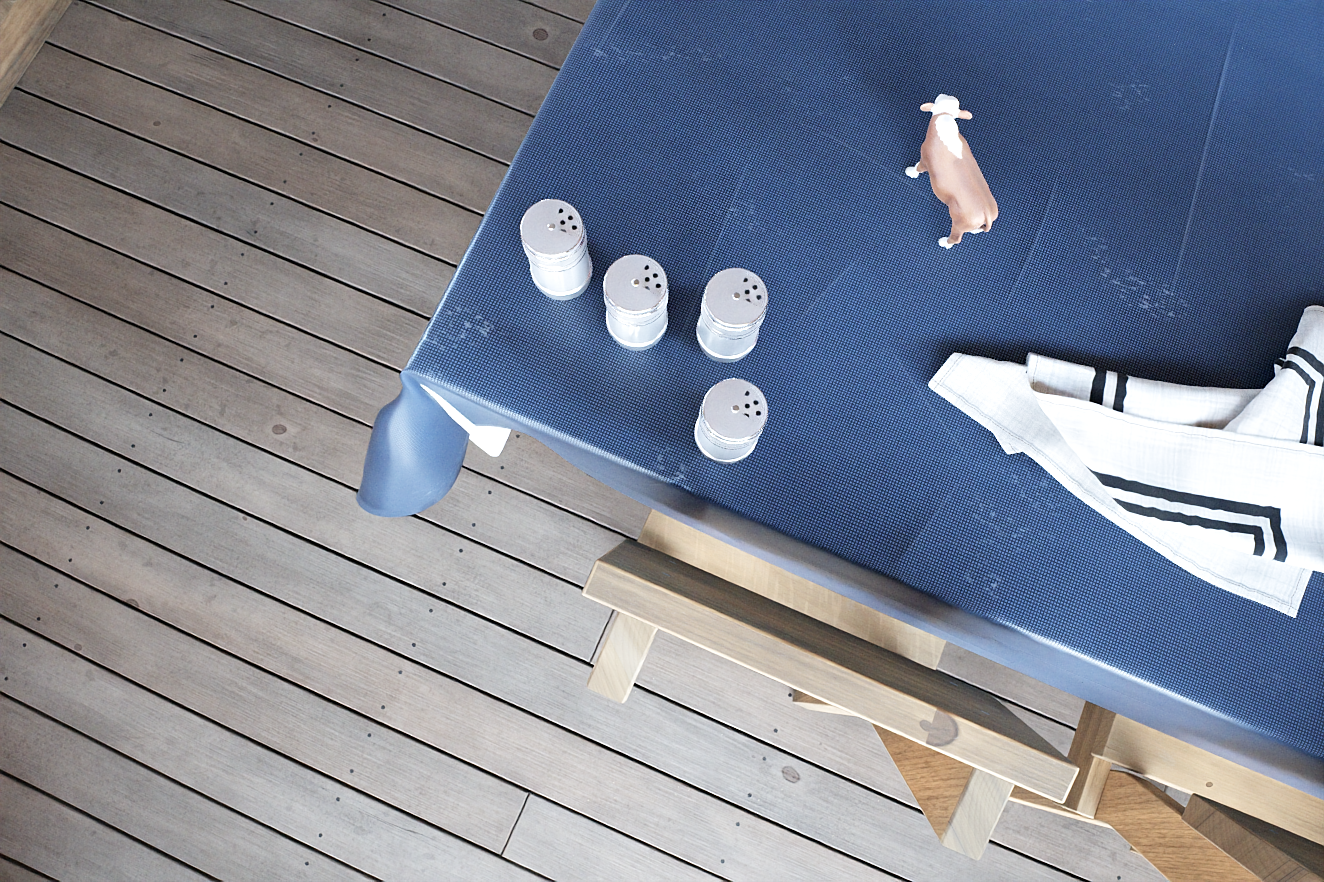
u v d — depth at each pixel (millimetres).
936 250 837
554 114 860
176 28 1752
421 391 864
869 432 802
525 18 1758
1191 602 772
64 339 1621
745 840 1456
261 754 1478
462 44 1746
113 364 1612
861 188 850
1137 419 791
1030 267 835
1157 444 789
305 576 1538
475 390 803
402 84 1728
